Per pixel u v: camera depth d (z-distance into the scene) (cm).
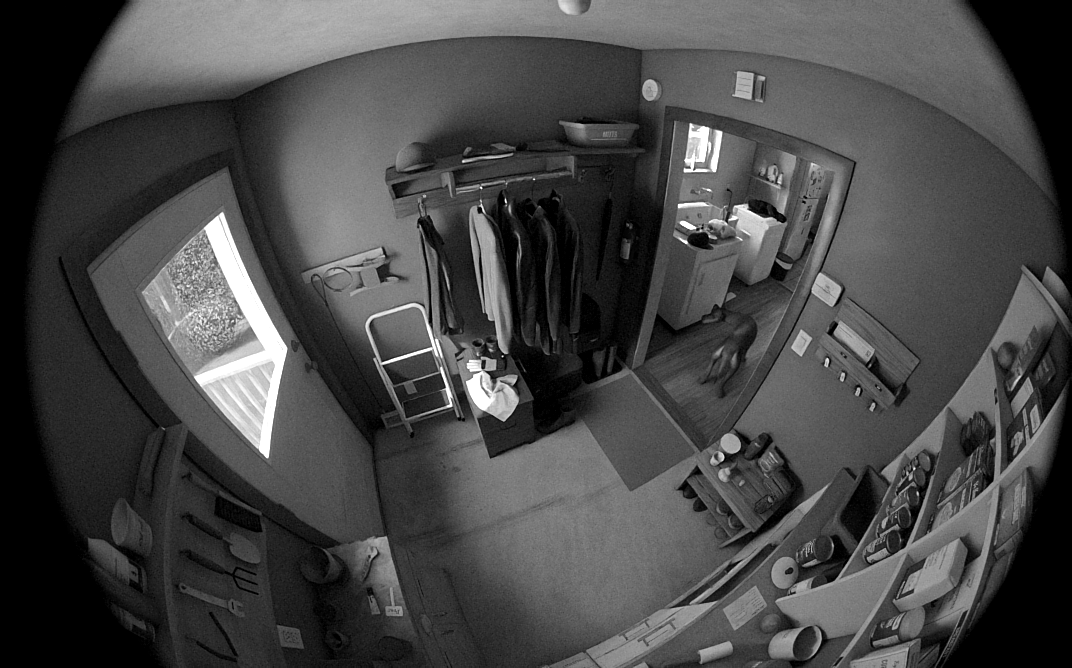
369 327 175.9
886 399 71.8
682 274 265.4
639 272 222.9
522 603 131.9
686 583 134.0
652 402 240.7
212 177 67.4
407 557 95.9
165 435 29.0
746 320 229.1
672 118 146.0
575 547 158.8
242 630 23.3
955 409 42.1
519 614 126.5
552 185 174.3
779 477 126.2
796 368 122.3
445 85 120.6
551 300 155.4
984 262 29.6
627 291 243.8
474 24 88.3
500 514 175.6
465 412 236.6
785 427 132.6
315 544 80.7
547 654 107.3
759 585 68.0
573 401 244.2
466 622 114.4
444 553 153.2
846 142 71.2
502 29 101.5
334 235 137.5
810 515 83.1
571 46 129.9
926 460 48.6
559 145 137.6
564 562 151.6
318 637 48.2
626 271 237.4
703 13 58.9
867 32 23.8
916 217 54.4
